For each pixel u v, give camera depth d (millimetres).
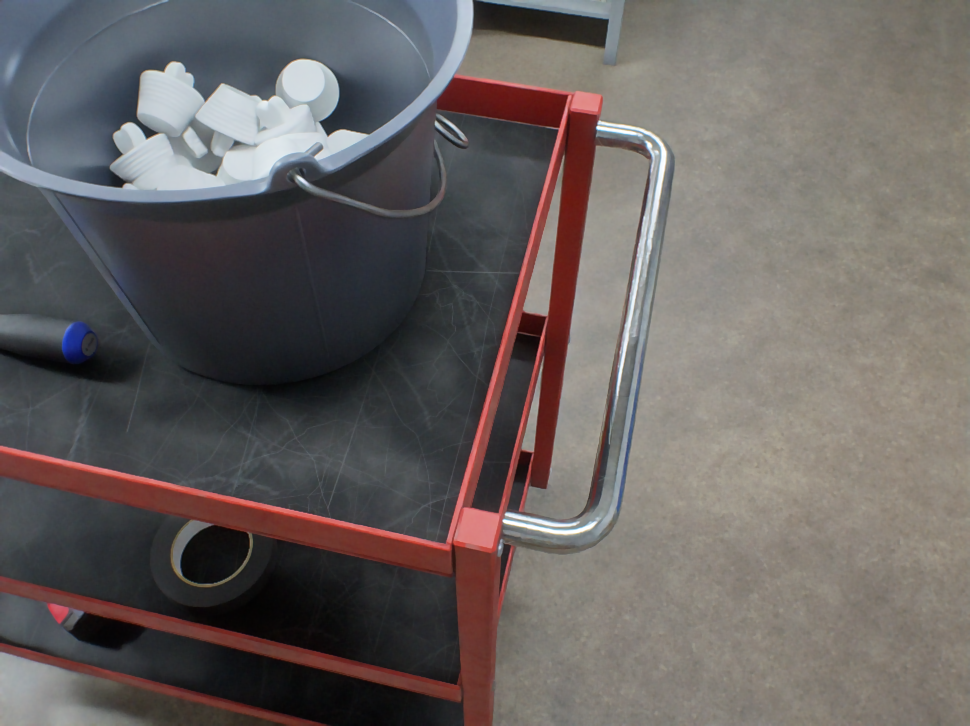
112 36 630
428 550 541
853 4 2316
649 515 1484
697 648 1358
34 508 939
